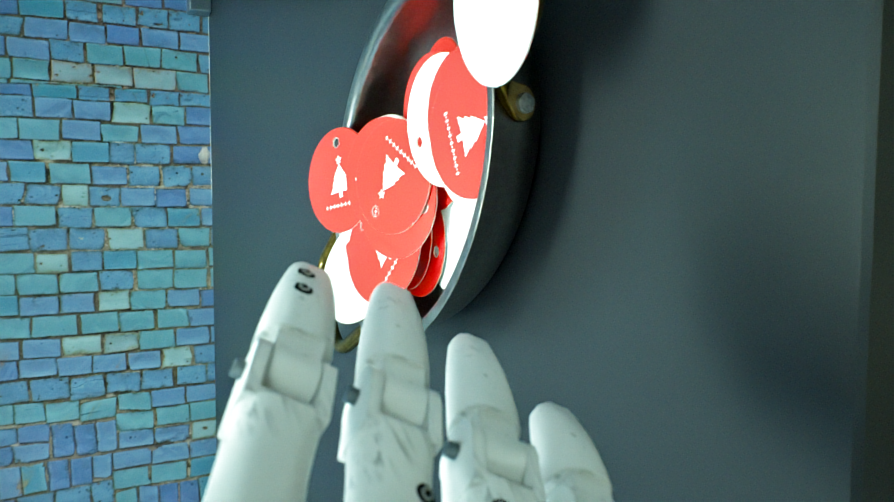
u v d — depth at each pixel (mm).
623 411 202
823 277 145
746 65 161
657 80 186
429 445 112
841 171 141
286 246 555
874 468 142
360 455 106
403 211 290
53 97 817
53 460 839
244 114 695
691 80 176
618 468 205
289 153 539
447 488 119
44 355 828
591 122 211
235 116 740
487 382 136
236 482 88
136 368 876
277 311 122
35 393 826
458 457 121
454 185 249
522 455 122
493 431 125
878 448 142
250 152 674
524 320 248
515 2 185
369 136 306
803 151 148
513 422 132
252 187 669
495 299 265
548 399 236
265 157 615
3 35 790
